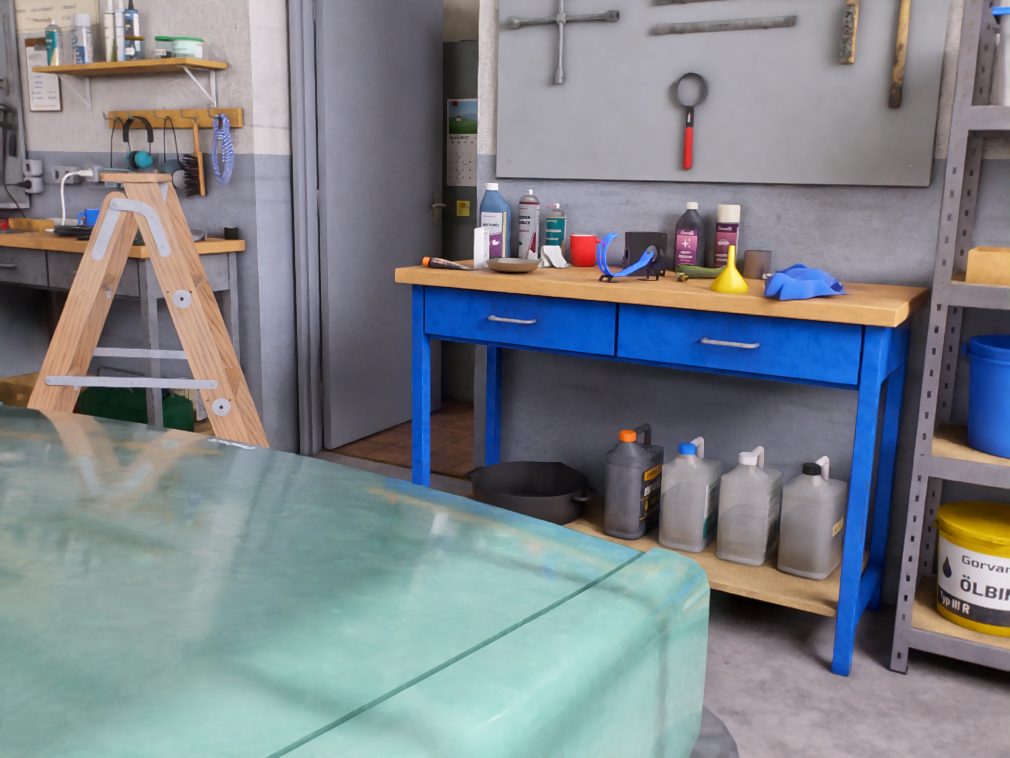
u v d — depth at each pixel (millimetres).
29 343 4306
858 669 2345
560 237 2942
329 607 788
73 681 607
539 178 3044
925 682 2290
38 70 3881
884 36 2455
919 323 2548
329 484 1232
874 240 2572
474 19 5059
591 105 2891
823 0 2514
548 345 2569
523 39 2968
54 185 4267
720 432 2883
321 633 733
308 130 3774
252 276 3751
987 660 2223
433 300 2734
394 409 4470
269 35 3631
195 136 3722
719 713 2139
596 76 2867
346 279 4040
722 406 2866
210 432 3779
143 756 536
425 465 2868
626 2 2783
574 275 2642
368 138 4061
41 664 624
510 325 2618
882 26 2453
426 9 4325
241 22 3560
